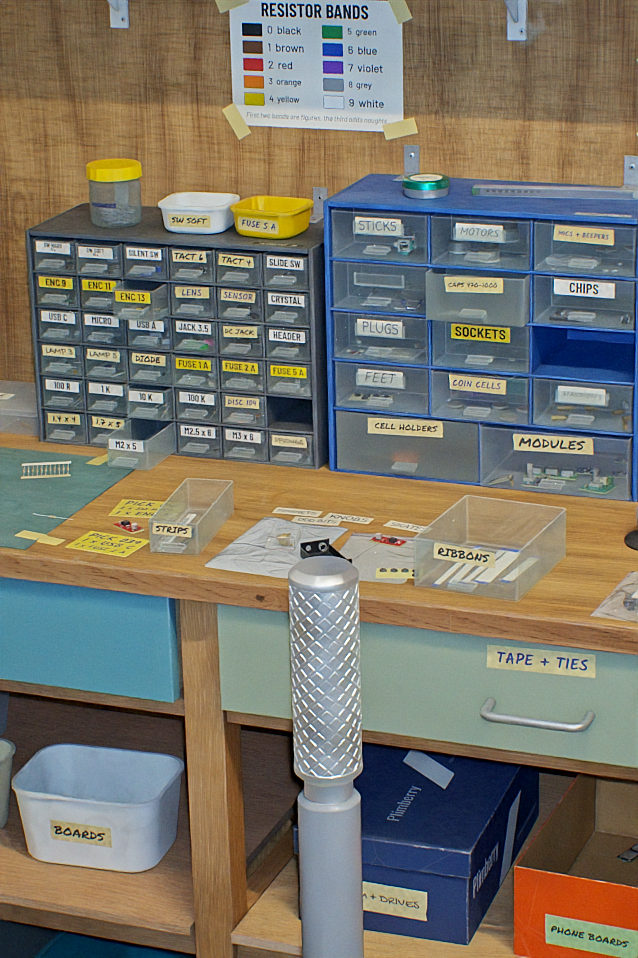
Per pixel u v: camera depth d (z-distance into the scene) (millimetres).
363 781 2606
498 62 2616
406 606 2297
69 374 2765
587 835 2687
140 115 2794
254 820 2766
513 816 2632
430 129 2669
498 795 2566
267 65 2715
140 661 2442
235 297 2649
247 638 2386
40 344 2770
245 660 2395
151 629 2424
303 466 2686
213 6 2717
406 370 2765
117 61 2783
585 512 2526
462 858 2449
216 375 2723
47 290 2773
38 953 2811
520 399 2658
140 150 2809
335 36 2674
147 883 2629
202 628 2420
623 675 2247
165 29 2748
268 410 2686
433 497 2583
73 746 2752
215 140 2770
